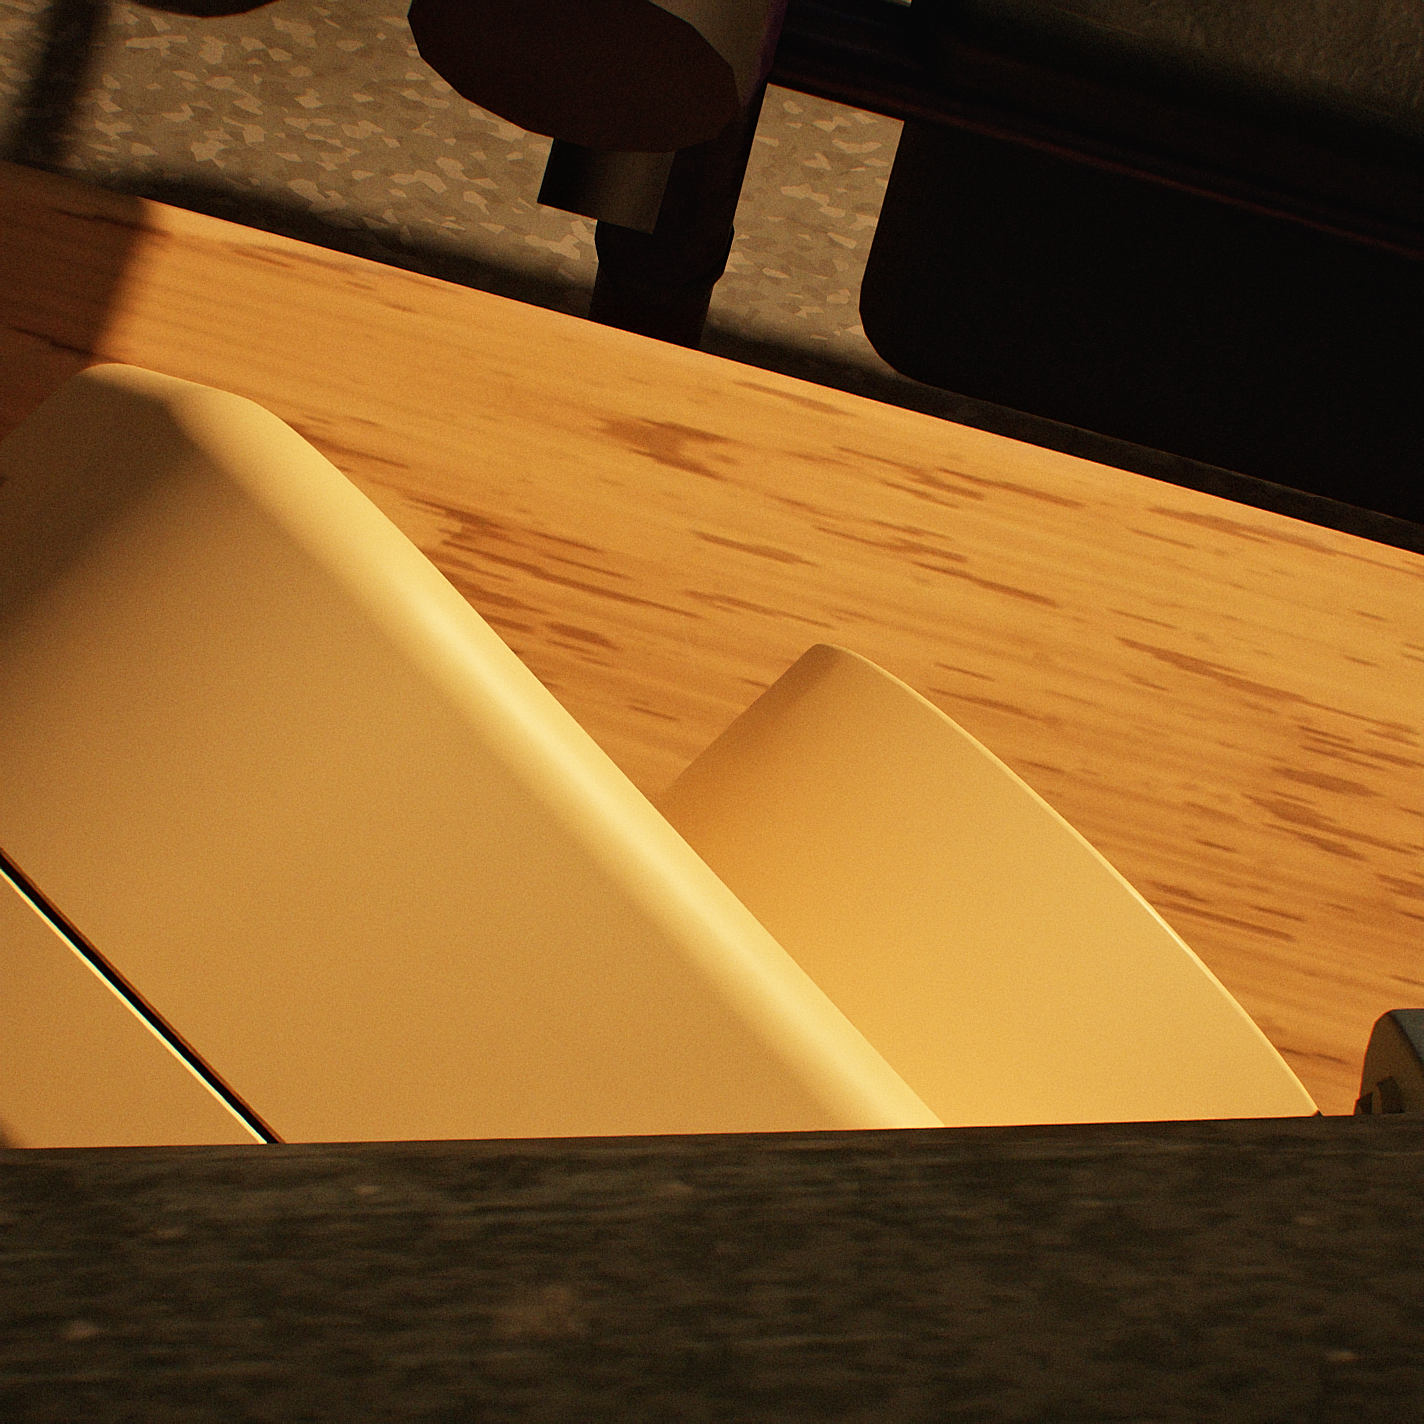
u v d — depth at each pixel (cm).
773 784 15.3
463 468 40.0
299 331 40.3
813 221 129.1
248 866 12.3
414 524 39.8
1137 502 40.6
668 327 81.7
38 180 40.6
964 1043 14.6
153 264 40.4
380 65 129.3
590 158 47.2
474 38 35.6
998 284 85.2
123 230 40.4
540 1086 12.6
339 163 128.1
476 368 40.4
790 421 40.5
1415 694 40.3
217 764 12.2
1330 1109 38.9
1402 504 90.6
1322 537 40.8
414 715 12.4
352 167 128.1
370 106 128.8
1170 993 14.7
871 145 130.1
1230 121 69.7
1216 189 73.1
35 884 12.2
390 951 12.4
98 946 12.2
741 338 127.6
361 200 127.8
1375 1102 15.4
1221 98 69.4
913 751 15.0
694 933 12.7
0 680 12.4
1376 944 39.5
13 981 12.1
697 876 12.8
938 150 81.4
